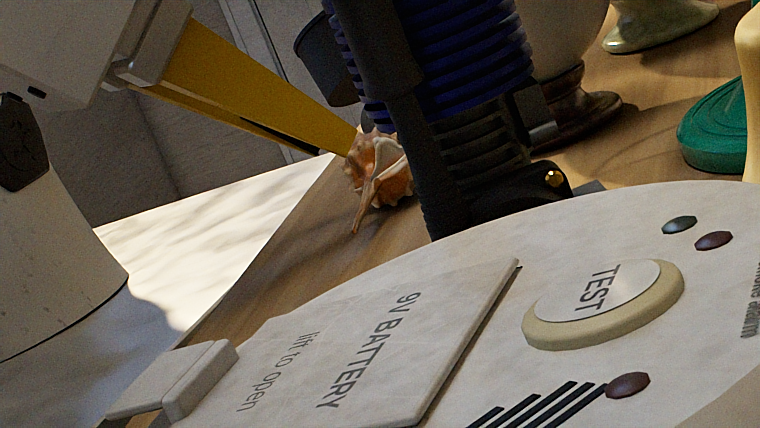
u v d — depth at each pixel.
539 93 0.330
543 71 0.477
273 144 3.253
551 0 0.456
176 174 3.297
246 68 0.436
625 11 0.596
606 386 0.192
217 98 0.431
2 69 0.385
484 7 0.316
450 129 0.329
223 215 0.919
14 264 0.778
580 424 0.185
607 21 0.687
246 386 0.237
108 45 0.400
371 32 0.289
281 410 0.221
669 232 0.241
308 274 0.451
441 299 0.243
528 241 0.266
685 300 0.212
